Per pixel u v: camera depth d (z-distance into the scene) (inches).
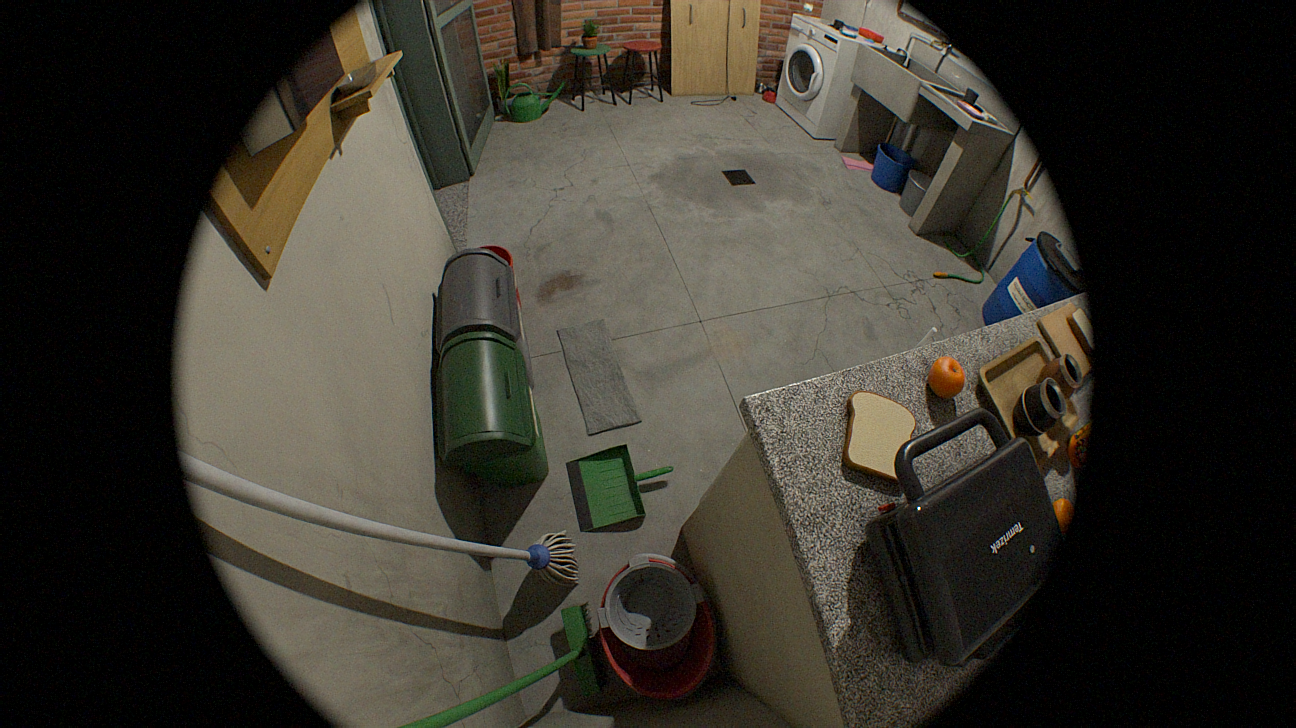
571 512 50.60
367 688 15.64
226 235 12.95
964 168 61.02
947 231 79.94
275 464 15.52
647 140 93.65
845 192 85.45
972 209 73.76
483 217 78.81
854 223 79.48
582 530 49.41
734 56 100.66
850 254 74.29
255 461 13.97
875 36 71.33
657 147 91.85
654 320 65.31
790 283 69.73
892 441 18.33
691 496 51.67
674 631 35.01
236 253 13.90
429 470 36.95
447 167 81.10
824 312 66.63
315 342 21.65
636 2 86.37
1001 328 22.87
